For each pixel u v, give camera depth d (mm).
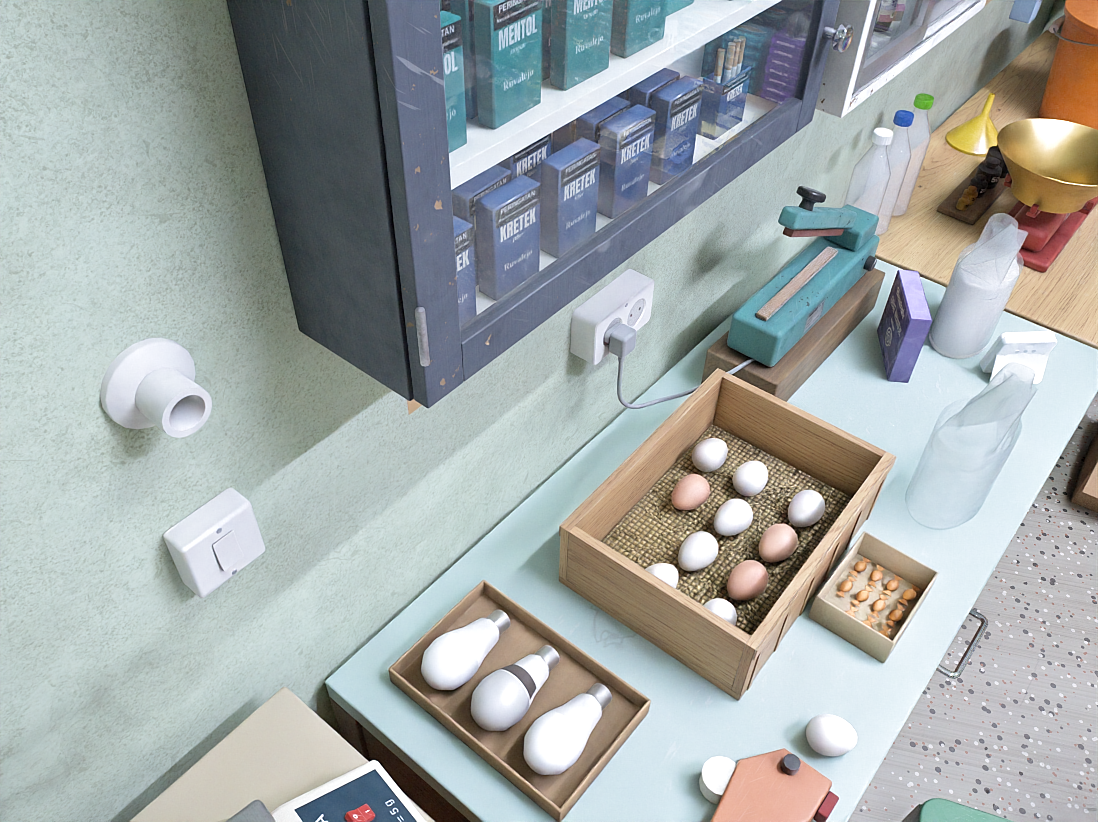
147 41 564
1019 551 2214
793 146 1465
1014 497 1279
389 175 577
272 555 897
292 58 572
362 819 781
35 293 582
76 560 708
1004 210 1807
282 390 801
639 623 1096
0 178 533
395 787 827
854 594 1156
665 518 1210
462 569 1175
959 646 2025
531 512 1243
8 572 664
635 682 1067
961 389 1435
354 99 554
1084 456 2443
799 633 1118
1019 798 1788
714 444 1250
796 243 1694
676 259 1314
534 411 1188
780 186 1500
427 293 639
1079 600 2117
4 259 557
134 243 621
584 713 991
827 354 1468
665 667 1081
